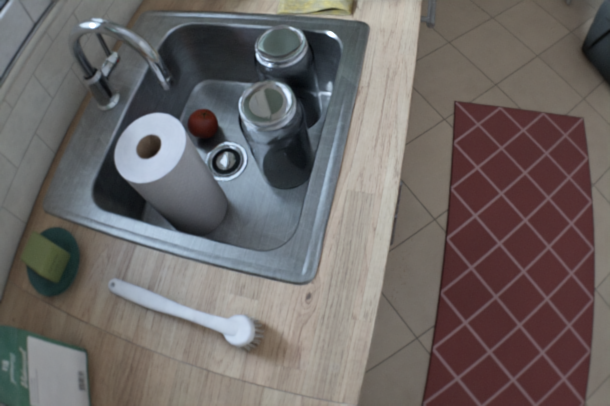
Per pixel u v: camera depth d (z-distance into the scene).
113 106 0.768
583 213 1.490
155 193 0.644
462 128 1.745
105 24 0.582
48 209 0.659
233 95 0.982
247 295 0.573
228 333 0.511
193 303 0.569
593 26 1.759
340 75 0.766
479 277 1.413
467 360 1.258
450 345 1.295
